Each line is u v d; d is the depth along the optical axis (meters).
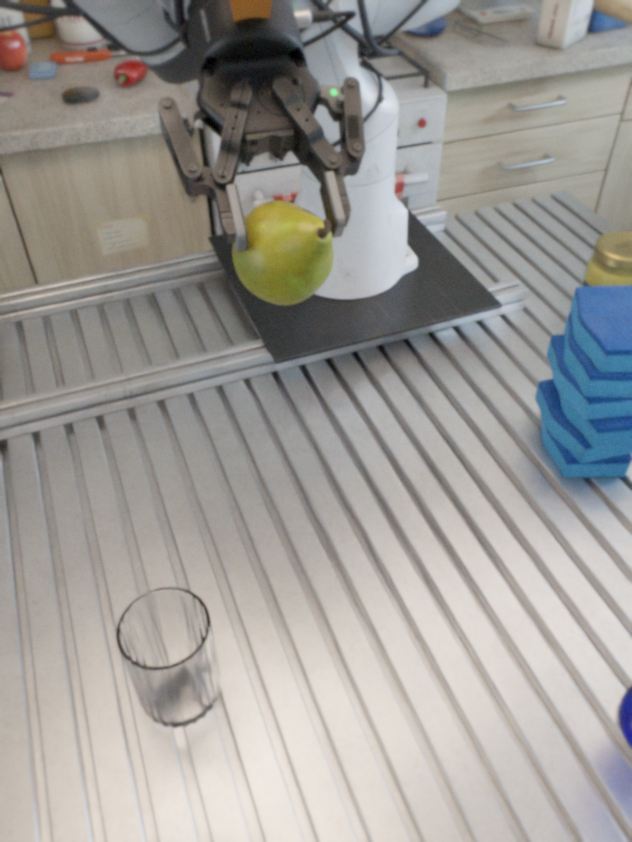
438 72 1.576
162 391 0.839
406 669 0.606
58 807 0.535
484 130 1.710
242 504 0.734
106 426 0.818
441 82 1.573
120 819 0.528
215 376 0.856
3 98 1.472
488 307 0.906
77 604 0.654
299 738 0.567
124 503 0.752
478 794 0.537
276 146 0.501
